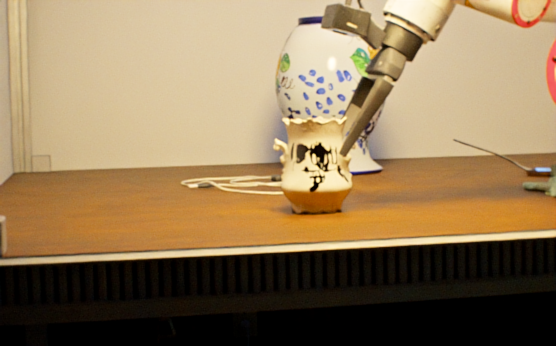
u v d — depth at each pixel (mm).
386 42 1308
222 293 1007
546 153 2474
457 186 1641
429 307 2996
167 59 2300
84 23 2260
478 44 2440
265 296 1056
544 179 1732
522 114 2473
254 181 1838
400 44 1303
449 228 1128
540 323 3068
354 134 1295
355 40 1914
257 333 2876
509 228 1114
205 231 1154
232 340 2865
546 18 1304
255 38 2336
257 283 1012
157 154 2309
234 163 2344
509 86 2462
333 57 1893
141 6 2282
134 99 2291
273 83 2350
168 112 2308
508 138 2469
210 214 1324
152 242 1073
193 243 1059
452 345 3018
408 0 1295
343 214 1289
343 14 1278
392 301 1083
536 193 1494
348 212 1310
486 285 1102
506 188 1585
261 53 2341
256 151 2352
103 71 2274
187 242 1067
